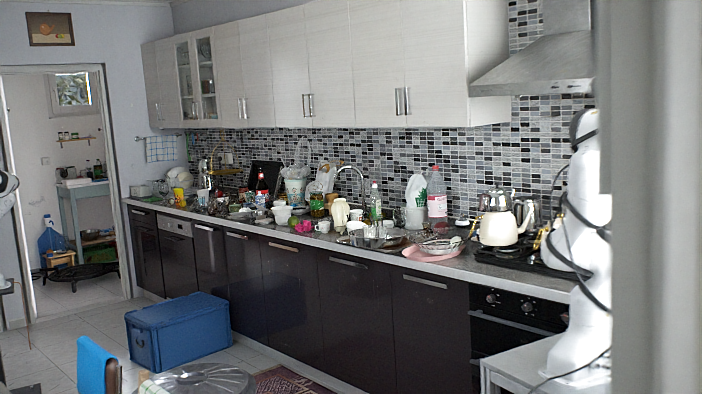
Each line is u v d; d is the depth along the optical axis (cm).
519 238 307.7
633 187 66.0
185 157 600.7
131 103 564.3
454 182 357.8
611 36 65.4
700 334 69.1
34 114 700.1
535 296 249.1
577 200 165.9
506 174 330.4
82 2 529.8
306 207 439.3
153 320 418.6
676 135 62.3
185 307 440.8
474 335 275.2
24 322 522.2
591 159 160.8
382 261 314.3
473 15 298.5
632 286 67.7
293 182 446.7
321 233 369.2
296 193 448.7
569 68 248.8
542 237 264.3
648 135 64.0
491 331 267.6
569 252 167.3
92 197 700.2
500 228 282.1
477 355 275.6
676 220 63.7
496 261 280.0
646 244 65.9
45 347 473.1
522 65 269.1
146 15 566.6
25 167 698.6
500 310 262.3
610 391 71.6
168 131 588.1
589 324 175.1
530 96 312.7
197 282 485.0
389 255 310.3
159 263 533.2
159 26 574.8
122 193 565.7
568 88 243.9
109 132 554.2
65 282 648.2
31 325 524.1
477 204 347.8
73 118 726.1
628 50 64.3
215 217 442.3
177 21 576.1
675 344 65.9
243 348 446.1
